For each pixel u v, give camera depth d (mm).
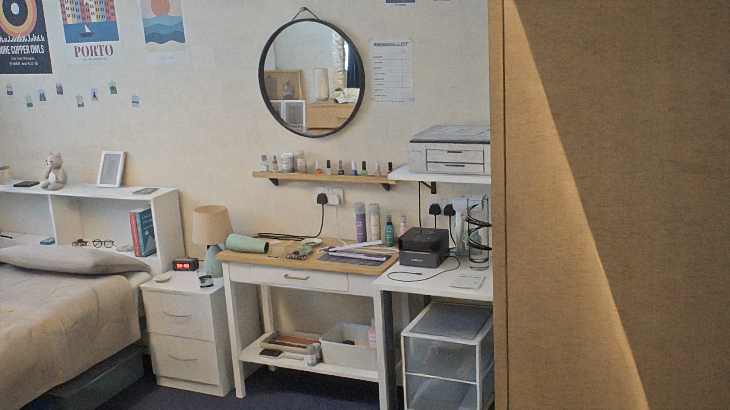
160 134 4125
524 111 944
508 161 968
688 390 946
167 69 4000
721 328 912
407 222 3649
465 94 3376
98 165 4362
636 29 868
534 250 983
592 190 934
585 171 931
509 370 1040
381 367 3457
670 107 874
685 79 860
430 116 3468
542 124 939
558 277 979
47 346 3345
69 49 4235
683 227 901
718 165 869
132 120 4179
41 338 3323
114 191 4155
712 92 852
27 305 3495
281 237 3877
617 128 904
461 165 3074
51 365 3363
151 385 4036
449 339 3132
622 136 904
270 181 3910
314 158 3770
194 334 3824
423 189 3572
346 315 3923
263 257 3586
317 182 3797
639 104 887
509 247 996
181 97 4007
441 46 3367
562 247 967
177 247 4173
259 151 3892
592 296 967
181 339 3869
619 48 881
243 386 3850
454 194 3515
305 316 4030
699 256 902
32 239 4568
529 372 1028
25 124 4517
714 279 901
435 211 3535
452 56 3357
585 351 989
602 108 905
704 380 935
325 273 3460
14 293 3674
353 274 3403
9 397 3172
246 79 3818
